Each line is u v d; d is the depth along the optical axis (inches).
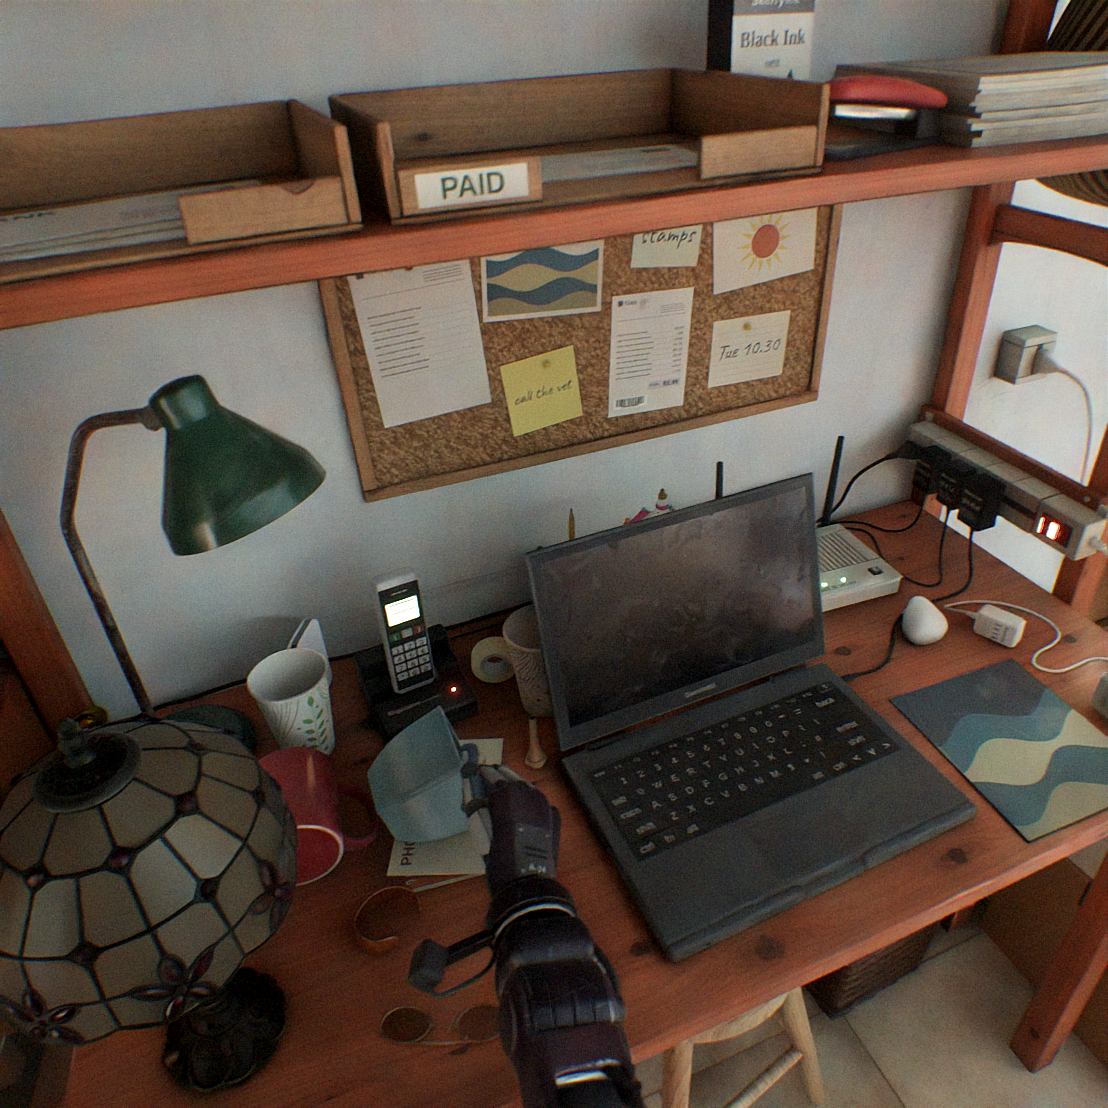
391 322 33.48
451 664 37.10
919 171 25.24
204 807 19.26
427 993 26.27
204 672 38.68
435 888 29.39
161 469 33.30
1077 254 36.87
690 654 34.24
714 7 29.18
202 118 25.93
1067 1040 50.84
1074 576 40.52
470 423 37.06
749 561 34.29
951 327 44.16
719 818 30.47
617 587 32.15
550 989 19.74
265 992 25.87
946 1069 49.70
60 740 18.21
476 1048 24.77
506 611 42.42
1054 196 43.84
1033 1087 48.82
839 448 43.65
